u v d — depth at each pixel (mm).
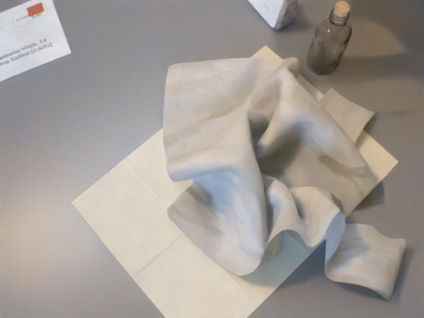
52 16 559
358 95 509
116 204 462
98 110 506
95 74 526
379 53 532
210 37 544
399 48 535
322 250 441
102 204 463
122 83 520
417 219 451
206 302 423
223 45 539
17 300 425
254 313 418
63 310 421
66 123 501
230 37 543
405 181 468
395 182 467
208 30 548
